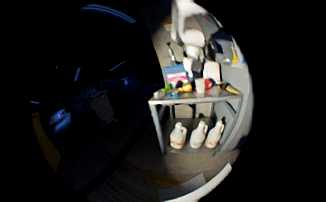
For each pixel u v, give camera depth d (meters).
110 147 0.972
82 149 0.926
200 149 0.422
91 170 0.503
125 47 5.769
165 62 0.792
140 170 0.544
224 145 0.221
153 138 0.973
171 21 0.419
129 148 0.906
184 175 0.327
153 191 0.262
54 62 1.939
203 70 0.388
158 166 0.545
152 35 0.665
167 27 0.506
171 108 0.973
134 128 1.330
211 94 0.265
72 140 1.231
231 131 0.166
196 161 0.402
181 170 0.398
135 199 0.175
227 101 0.304
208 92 0.297
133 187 0.335
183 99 0.319
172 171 0.431
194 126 0.726
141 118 1.596
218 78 0.325
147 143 0.916
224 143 0.215
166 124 1.165
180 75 0.517
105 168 0.583
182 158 0.527
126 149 0.894
